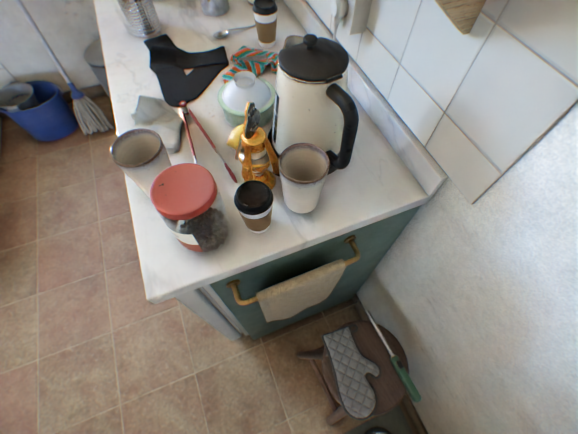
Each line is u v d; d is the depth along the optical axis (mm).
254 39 885
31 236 1554
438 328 797
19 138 1875
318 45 498
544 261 452
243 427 1174
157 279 532
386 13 585
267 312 732
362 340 914
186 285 528
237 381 1250
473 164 510
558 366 490
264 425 1178
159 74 795
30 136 1884
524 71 387
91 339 1321
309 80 468
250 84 638
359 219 597
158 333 1336
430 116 566
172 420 1181
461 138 516
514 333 555
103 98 2061
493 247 534
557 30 340
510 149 439
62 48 1767
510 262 510
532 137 405
